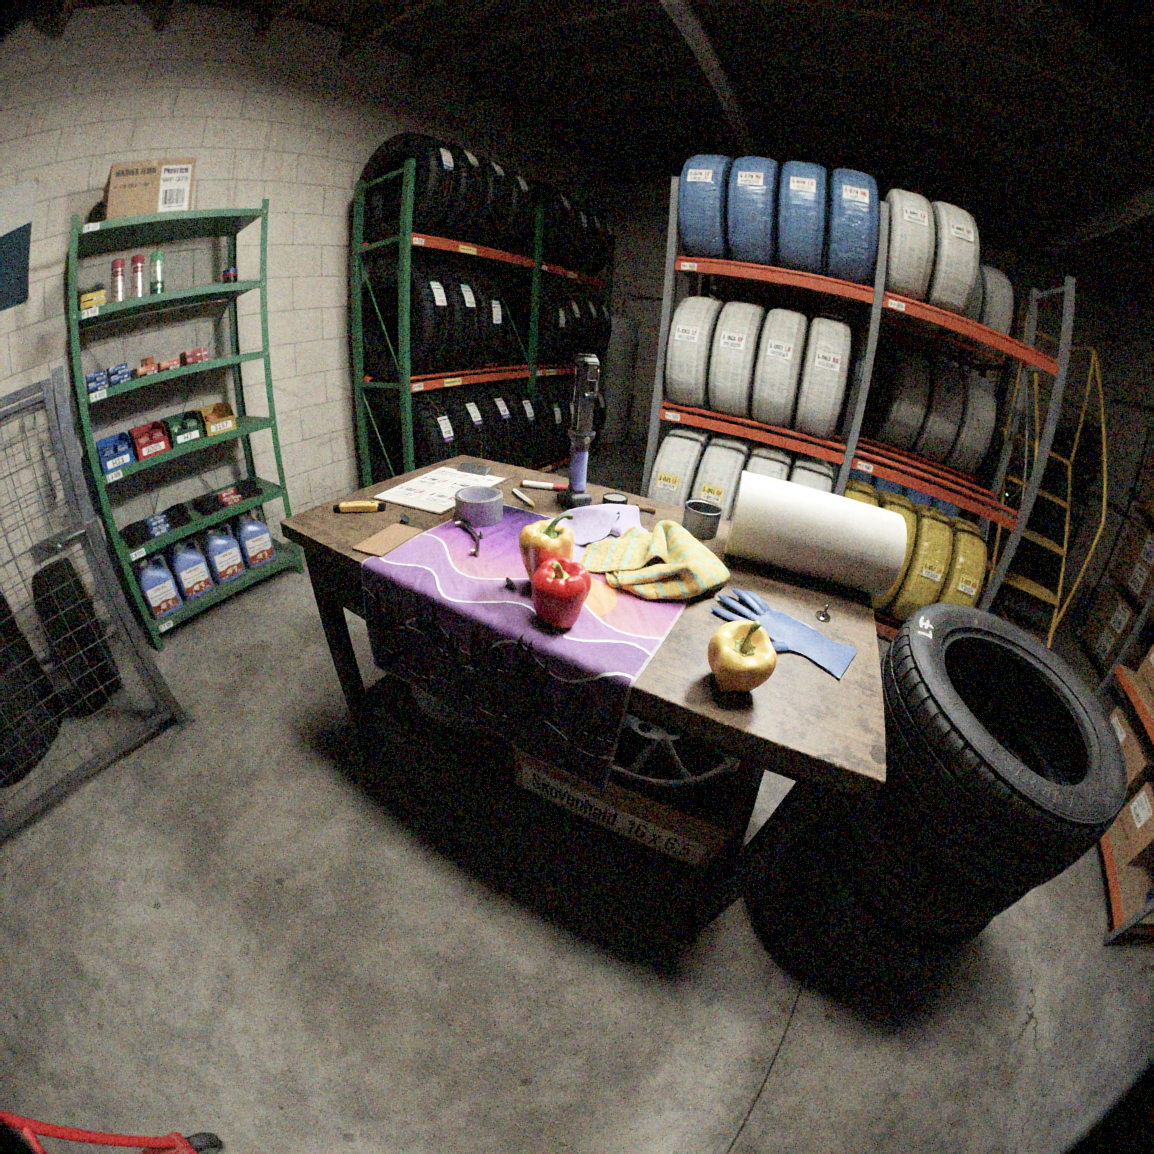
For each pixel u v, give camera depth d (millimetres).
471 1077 519
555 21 1086
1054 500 1431
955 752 413
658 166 3475
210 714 1308
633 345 4453
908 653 584
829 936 604
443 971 745
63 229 656
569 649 578
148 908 646
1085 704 412
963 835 374
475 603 659
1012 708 644
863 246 1183
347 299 2238
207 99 815
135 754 1064
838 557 697
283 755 1227
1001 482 1525
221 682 1455
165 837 855
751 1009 641
